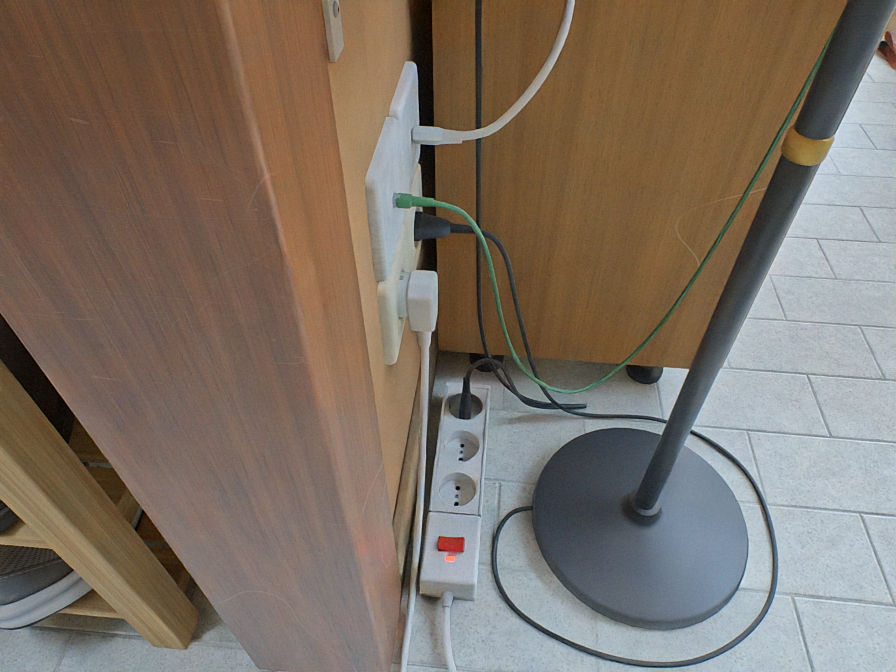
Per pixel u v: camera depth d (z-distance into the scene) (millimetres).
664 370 844
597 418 789
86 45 168
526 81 529
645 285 678
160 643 590
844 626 621
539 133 562
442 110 555
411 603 617
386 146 411
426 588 620
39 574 521
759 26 483
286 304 232
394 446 590
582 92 532
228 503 352
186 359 261
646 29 491
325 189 257
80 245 220
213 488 340
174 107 179
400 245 486
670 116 540
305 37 220
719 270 654
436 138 496
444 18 499
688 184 585
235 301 234
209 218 206
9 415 355
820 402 810
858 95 1395
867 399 814
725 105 529
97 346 261
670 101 530
